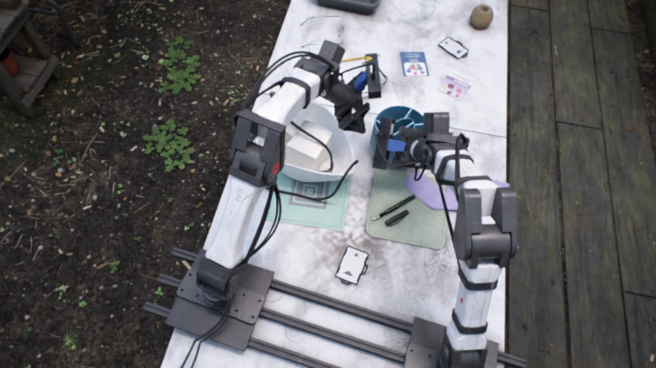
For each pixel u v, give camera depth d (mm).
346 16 1634
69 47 2543
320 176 1205
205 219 2057
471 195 789
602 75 2550
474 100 1460
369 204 1268
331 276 1164
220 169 2185
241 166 924
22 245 1970
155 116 2329
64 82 2420
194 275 1117
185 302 1095
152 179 2149
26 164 2170
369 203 1269
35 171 2153
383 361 1067
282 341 1083
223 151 2239
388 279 1164
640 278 1975
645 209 2141
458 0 1692
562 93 2477
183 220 2051
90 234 2005
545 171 2230
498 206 805
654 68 2583
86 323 1821
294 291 1121
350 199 1274
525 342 1830
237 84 2446
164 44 2573
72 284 1898
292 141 1213
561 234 2073
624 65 2591
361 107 1130
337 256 1191
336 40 1574
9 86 2107
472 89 1483
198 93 2409
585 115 2407
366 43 1571
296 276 1161
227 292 1003
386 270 1176
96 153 2211
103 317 1836
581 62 2594
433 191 1286
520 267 1984
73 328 1811
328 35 1585
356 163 1247
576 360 1803
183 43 2583
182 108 2358
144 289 1892
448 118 1029
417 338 1069
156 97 2389
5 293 1871
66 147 2223
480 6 1579
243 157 914
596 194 2173
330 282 1156
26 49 2525
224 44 2589
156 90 2413
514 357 1060
